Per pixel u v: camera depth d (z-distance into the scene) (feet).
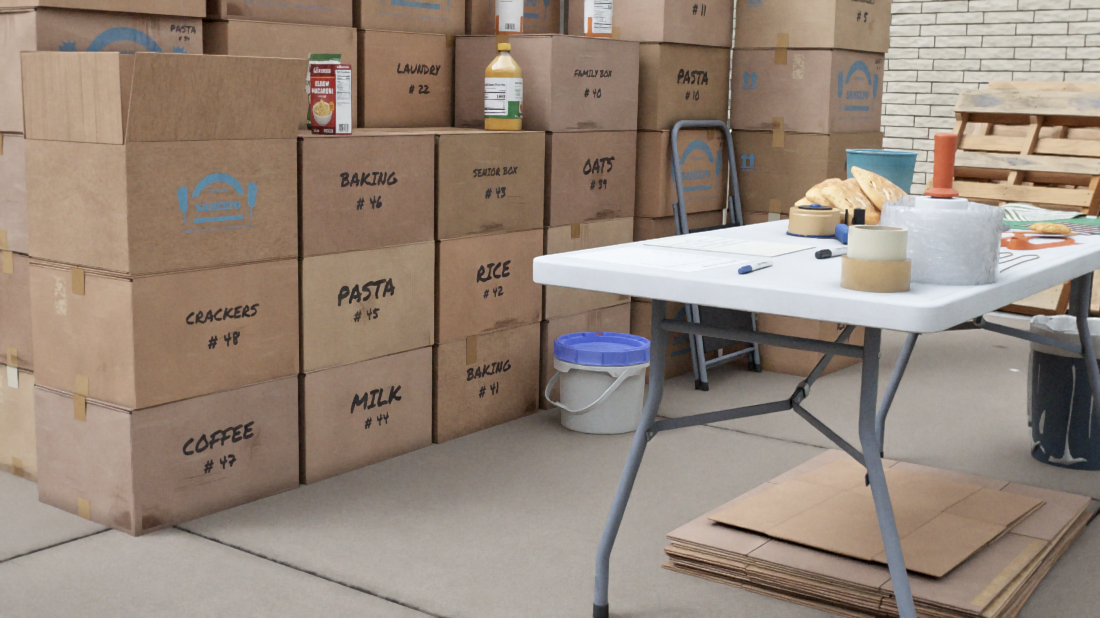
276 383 10.662
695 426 13.337
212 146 9.850
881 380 15.707
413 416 12.139
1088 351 10.864
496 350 13.054
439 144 11.990
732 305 6.818
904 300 6.316
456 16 14.161
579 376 12.883
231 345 10.232
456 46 14.002
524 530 10.061
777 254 7.970
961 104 22.888
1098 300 20.286
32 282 10.142
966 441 12.965
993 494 10.257
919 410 14.225
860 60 15.775
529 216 13.236
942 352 17.539
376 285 11.506
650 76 14.671
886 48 16.277
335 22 12.679
